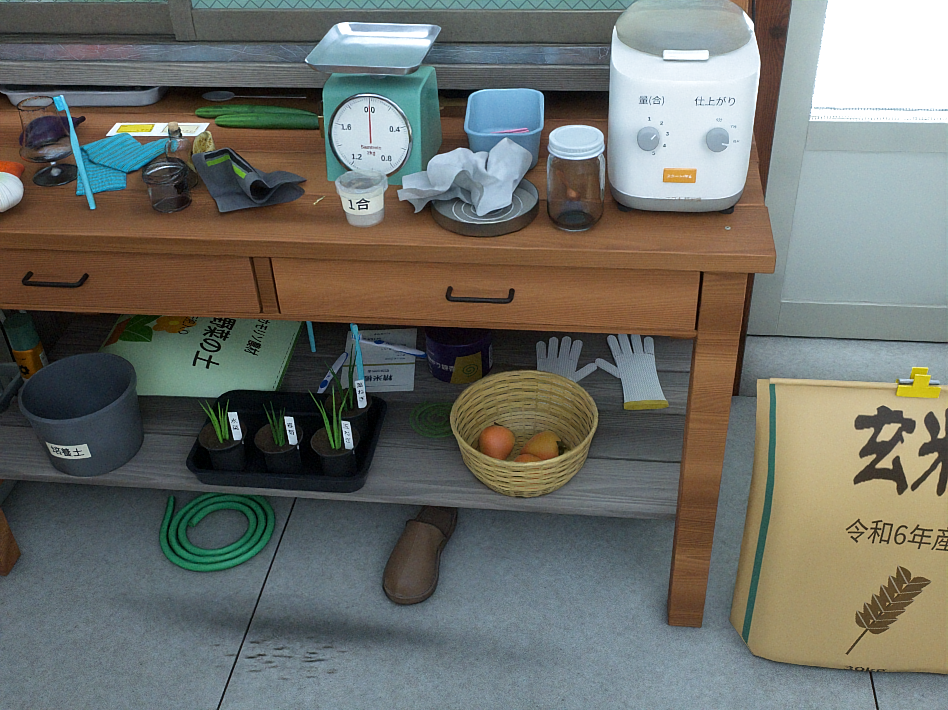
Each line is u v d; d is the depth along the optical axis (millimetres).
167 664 1897
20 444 2063
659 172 1450
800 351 2551
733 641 1885
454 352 2107
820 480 1600
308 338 2305
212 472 1909
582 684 1827
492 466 1816
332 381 2180
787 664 1842
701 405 1610
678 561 1816
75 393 2068
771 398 1605
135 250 1538
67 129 1775
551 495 1889
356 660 1887
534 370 1987
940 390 1558
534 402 2017
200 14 1735
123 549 2126
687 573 1831
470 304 1556
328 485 1901
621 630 1915
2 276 1637
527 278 1516
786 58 2185
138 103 1884
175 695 1844
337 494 1919
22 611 2009
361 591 2013
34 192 1644
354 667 1875
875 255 2443
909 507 1597
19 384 2286
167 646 1929
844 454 1592
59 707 1835
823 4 2112
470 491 1906
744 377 2481
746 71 1387
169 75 1793
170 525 2154
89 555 2117
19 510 2228
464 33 1697
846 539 1645
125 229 1539
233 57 1769
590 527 2120
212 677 1871
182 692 1848
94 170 1689
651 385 2105
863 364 2501
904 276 2466
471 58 1717
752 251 1419
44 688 1867
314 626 1951
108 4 1777
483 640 1910
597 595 1981
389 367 2205
